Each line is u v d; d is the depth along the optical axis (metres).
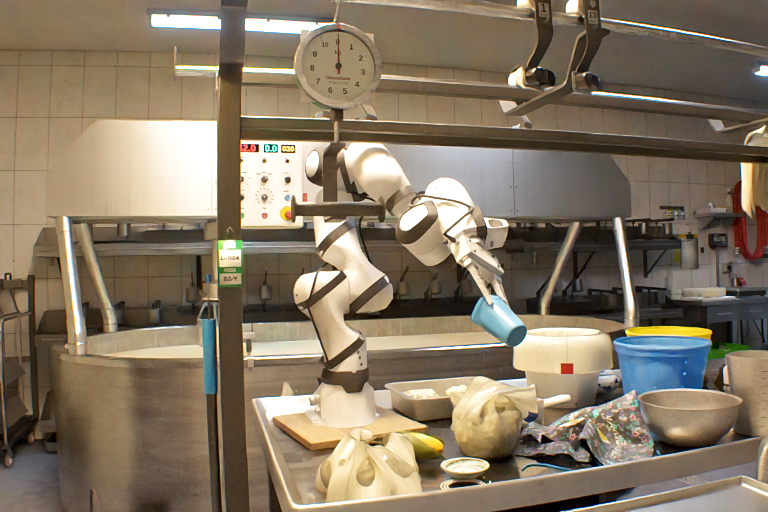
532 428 1.525
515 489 1.128
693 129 6.155
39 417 4.446
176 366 2.527
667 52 4.945
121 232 4.276
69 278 2.773
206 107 4.852
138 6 3.860
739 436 1.441
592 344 1.796
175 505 2.519
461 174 3.471
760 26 4.270
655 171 6.003
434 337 4.284
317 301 1.590
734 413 1.353
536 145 1.694
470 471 1.261
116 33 4.301
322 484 1.184
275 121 1.378
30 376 4.438
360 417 1.609
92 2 3.737
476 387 1.446
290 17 4.159
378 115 5.239
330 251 1.674
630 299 3.489
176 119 4.786
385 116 5.256
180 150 3.062
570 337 1.802
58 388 2.790
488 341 4.002
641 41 4.703
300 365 2.656
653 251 5.972
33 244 4.470
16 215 4.439
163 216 3.084
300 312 4.941
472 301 5.198
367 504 1.051
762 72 5.096
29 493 3.329
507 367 2.920
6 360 4.330
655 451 1.371
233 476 1.322
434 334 4.463
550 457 1.369
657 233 5.893
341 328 1.606
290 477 1.256
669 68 5.377
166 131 3.044
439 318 4.506
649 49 4.885
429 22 4.356
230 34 1.232
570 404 1.827
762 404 1.421
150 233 4.639
